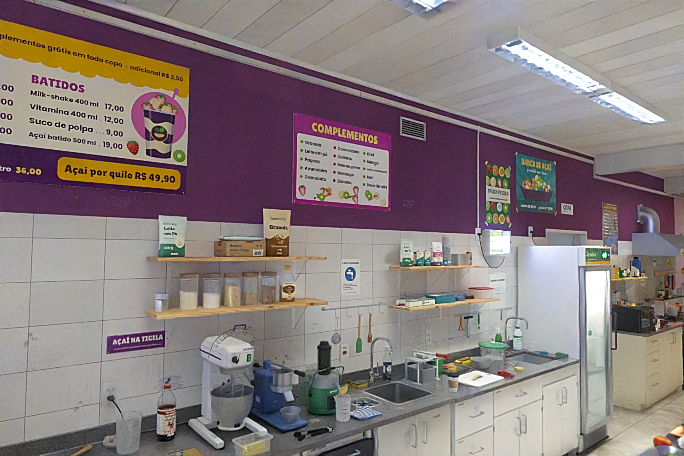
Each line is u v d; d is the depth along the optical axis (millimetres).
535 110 4054
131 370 2338
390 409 2712
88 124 2243
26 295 2068
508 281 4572
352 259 3289
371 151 3435
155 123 2445
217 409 2219
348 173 3287
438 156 3940
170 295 2472
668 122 4384
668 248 6288
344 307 3174
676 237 6823
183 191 2530
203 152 2614
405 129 3684
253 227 2798
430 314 3812
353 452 2454
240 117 2767
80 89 2225
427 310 3790
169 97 2495
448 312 3830
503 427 3348
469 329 4052
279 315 2897
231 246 2513
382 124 3524
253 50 2812
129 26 2365
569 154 5461
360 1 2294
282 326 2909
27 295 2070
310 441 2252
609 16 2414
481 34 2633
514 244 4661
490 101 3824
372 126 3457
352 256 3293
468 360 3932
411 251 3495
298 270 2997
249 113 2806
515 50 2679
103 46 2294
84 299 2213
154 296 2419
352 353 3268
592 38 2665
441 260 3702
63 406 2146
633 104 3841
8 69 2047
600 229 5996
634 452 4210
